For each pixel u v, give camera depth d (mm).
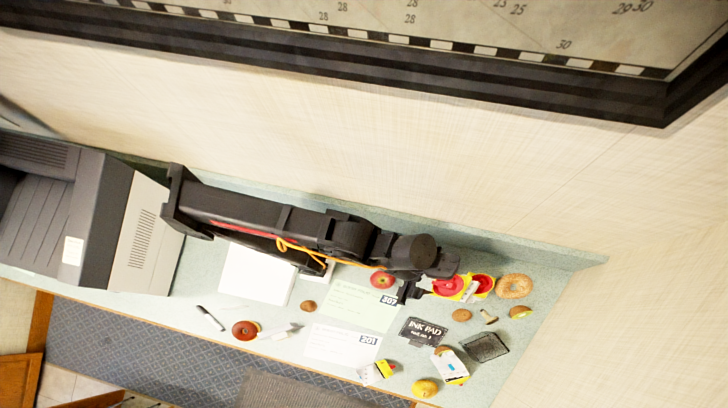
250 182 638
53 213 613
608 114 229
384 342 744
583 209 413
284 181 599
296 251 549
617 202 376
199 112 424
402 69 240
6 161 568
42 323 2027
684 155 276
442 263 398
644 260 457
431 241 358
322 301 755
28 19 295
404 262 358
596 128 272
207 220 351
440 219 583
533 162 342
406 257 348
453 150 358
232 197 329
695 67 185
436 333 702
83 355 2060
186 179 327
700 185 309
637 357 385
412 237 341
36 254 618
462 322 702
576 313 564
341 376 781
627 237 459
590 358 469
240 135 459
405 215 592
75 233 568
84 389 2112
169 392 1982
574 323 555
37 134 714
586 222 446
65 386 2139
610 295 495
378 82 256
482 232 572
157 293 783
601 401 407
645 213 384
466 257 676
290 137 426
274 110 373
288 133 417
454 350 716
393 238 356
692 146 264
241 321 773
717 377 286
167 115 456
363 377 681
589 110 230
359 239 349
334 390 1762
